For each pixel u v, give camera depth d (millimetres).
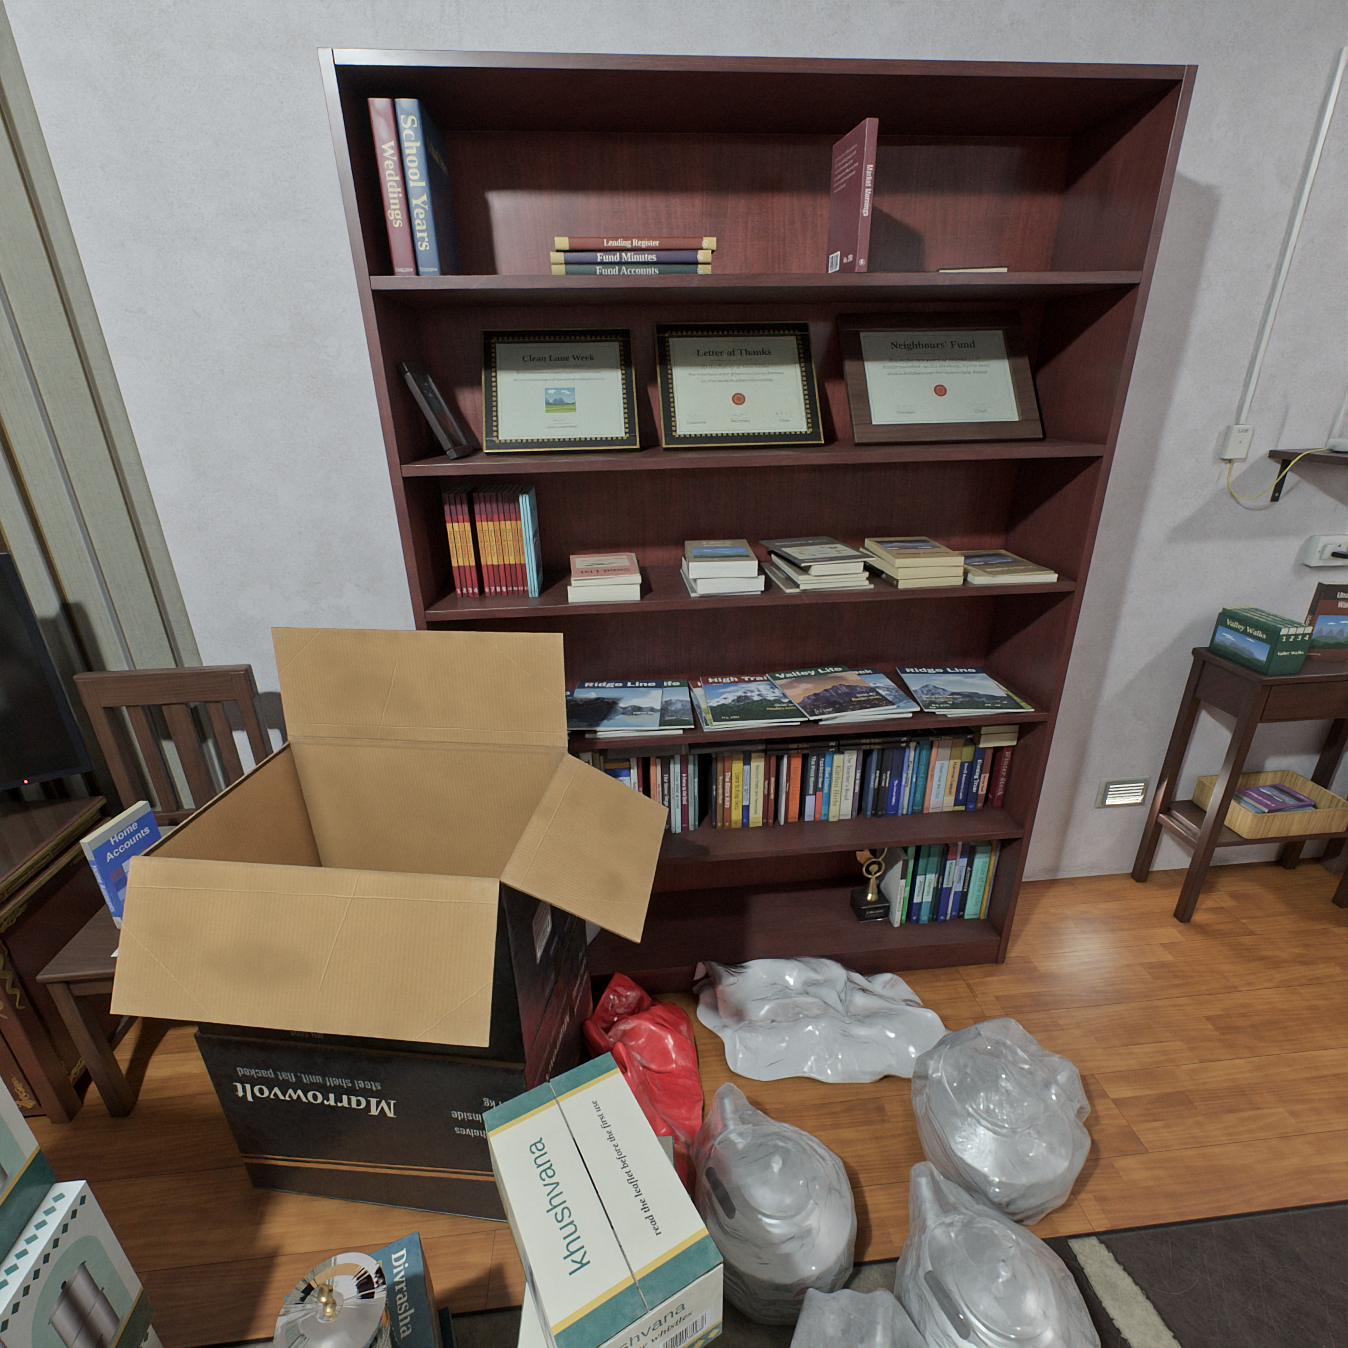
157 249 1476
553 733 1489
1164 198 1320
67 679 1860
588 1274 821
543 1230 865
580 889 1181
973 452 1471
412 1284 1021
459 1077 1286
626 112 1350
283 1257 1394
